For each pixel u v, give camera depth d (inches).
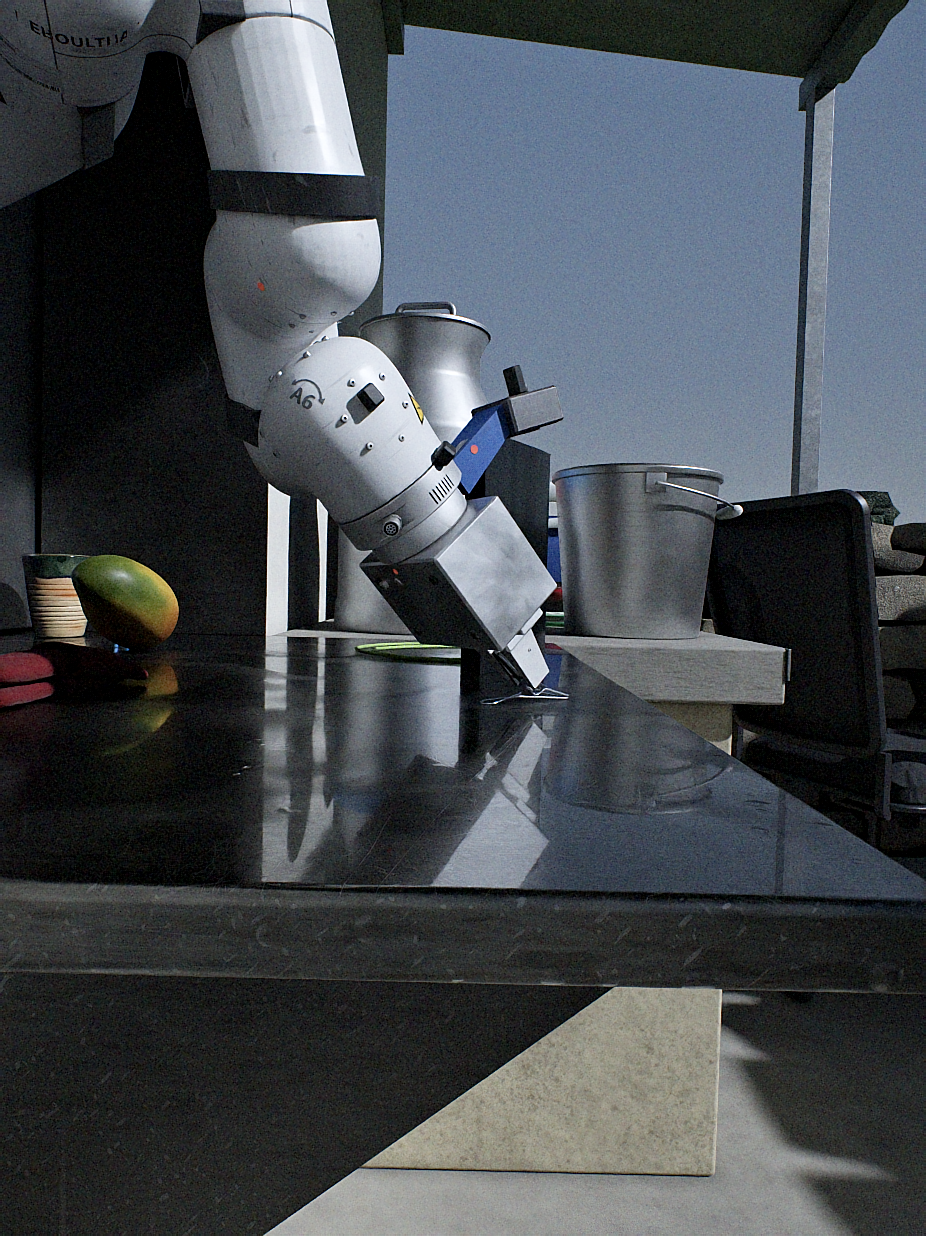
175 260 42.35
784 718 71.98
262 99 15.56
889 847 104.71
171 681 23.62
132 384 42.59
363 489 17.16
